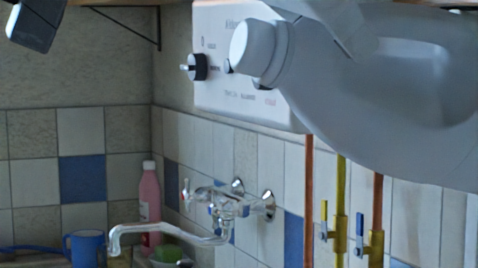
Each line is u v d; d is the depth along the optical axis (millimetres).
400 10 559
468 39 569
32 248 2246
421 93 572
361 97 551
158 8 2201
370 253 1183
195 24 1304
